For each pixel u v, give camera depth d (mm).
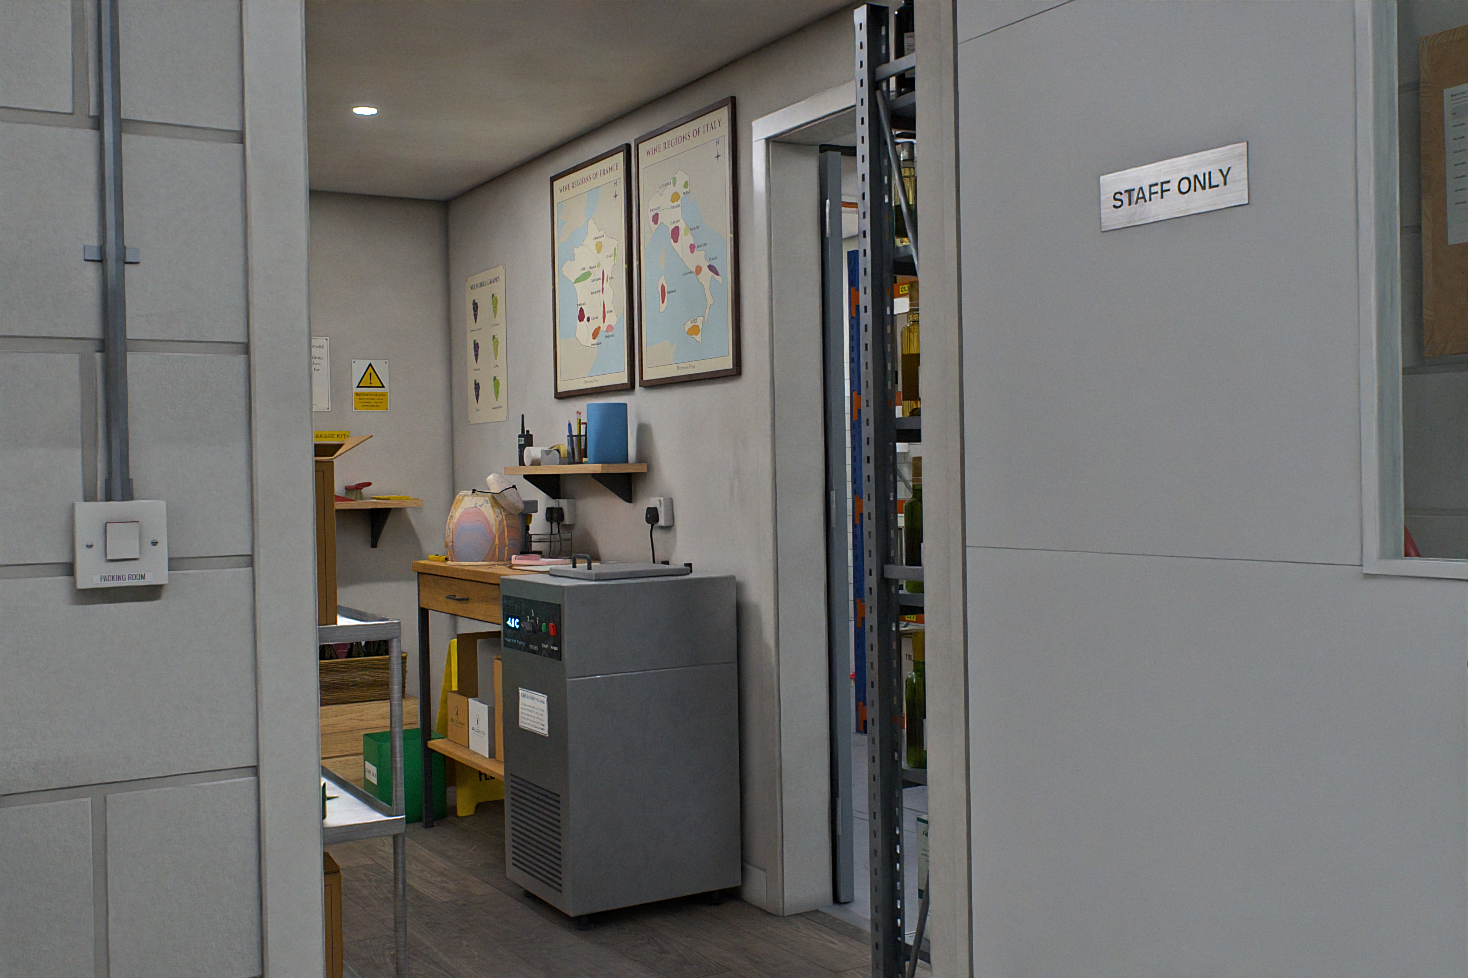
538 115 4696
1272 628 1629
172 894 1520
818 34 3752
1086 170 1847
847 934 3815
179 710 1523
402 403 6039
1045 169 1907
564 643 3839
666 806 3982
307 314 1578
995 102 1983
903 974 2596
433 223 6107
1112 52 1807
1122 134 1796
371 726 5490
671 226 4425
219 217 1544
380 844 4839
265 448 1552
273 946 1556
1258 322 1636
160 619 1513
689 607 4019
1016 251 1955
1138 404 1784
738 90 4097
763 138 3965
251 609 1560
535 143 5093
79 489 1474
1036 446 1932
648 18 3713
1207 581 1703
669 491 4498
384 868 4542
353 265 5935
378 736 5304
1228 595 1678
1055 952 1922
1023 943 1972
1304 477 1590
